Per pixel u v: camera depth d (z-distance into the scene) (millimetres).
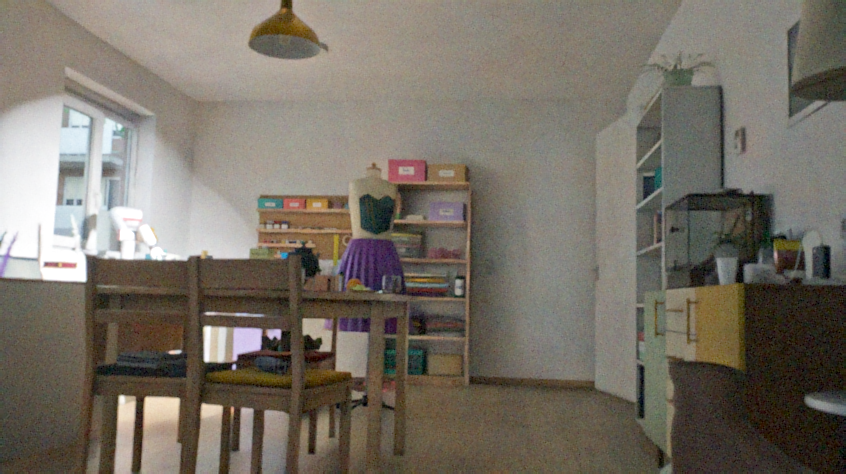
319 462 3188
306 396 2333
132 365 2600
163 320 2555
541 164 6636
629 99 6451
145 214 6214
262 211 6840
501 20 4881
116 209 5346
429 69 5944
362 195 4700
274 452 3370
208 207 6993
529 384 6452
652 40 5168
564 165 6609
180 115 6759
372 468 2718
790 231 2704
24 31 4579
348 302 2805
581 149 6604
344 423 2651
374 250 4670
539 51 5454
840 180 2310
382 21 4955
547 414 4794
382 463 3203
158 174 6354
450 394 5712
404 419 3403
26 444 3160
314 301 2822
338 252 6775
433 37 5227
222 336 6852
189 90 6740
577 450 3614
